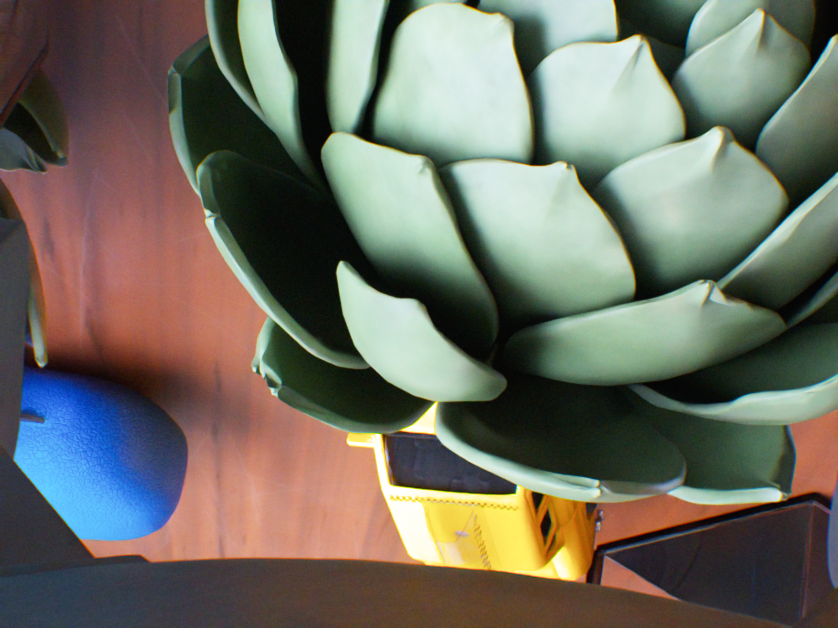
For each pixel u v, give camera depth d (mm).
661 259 286
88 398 533
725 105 270
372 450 572
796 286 299
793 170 281
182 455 554
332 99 306
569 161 278
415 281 303
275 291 324
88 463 529
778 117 271
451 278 294
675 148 269
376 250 307
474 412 335
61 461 528
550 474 298
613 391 347
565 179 272
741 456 344
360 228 307
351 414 333
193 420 576
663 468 318
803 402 297
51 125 402
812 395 296
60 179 479
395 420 337
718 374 339
